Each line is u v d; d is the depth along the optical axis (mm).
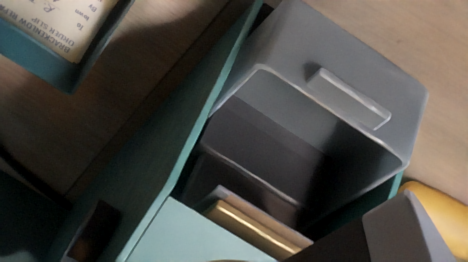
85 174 668
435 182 527
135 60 539
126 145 590
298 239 408
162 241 388
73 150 648
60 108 610
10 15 541
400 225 75
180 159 392
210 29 494
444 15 425
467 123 478
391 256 73
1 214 710
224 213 400
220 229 390
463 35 430
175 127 447
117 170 558
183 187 502
